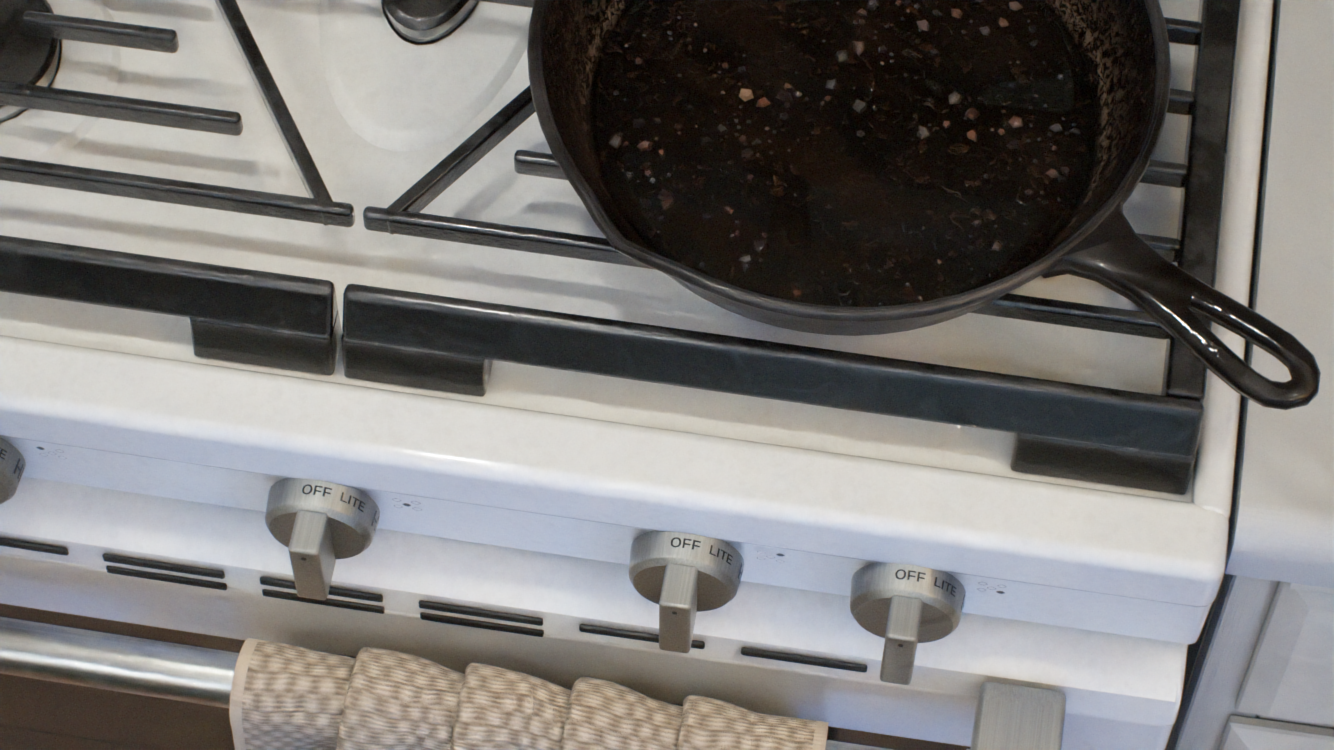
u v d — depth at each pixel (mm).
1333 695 1552
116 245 1489
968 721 1521
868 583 1430
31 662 1486
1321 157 1500
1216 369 1341
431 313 1422
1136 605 1442
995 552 1405
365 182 1507
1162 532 1403
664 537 1434
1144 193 1508
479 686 1464
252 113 1526
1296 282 1466
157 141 1517
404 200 1447
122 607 1558
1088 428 1409
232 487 1482
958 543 1405
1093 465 1423
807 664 1495
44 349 1443
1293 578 1426
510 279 1482
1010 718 1467
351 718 1463
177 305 1437
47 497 1520
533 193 1505
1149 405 1400
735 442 1424
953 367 1408
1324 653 1517
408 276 1482
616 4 1484
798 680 1511
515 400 1451
